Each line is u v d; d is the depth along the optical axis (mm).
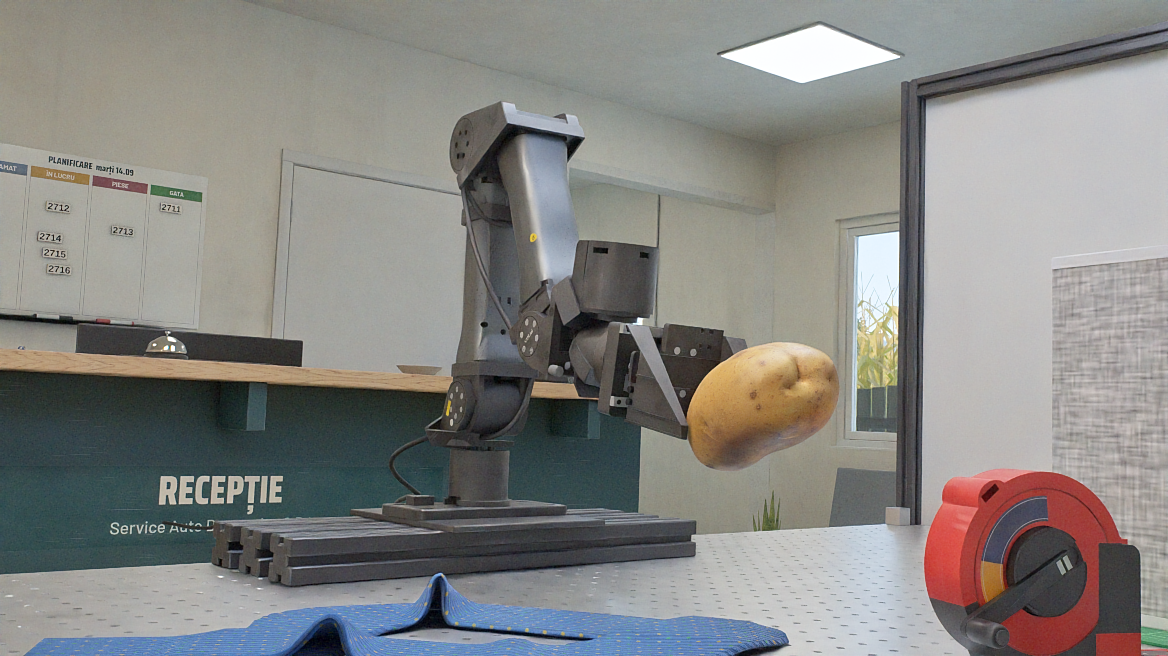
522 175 1080
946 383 1795
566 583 1019
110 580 939
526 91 5673
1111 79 1638
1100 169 1639
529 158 1083
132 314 4384
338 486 2582
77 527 2222
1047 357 1675
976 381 1757
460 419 1125
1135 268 913
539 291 1029
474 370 1122
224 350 2684
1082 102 1668
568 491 3007
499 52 5292
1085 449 938
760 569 1169
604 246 943
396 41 5189
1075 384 950
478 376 1120
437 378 2565
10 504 2147
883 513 5869
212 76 4644
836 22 4737
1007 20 4642
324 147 4951
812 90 5705
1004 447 1713
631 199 7866
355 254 5026
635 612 878
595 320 978
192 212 4551
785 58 5177
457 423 1130
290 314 4817
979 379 1753
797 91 5731
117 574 973
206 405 2397
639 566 1157
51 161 4221
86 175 4298
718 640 729
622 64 5402
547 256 1040
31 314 4153
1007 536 681
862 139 6380
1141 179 1594
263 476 2469
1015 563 675
